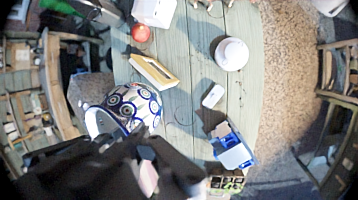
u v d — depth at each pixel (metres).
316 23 0.574
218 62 0.299
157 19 0.307
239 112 0.344
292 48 0.752
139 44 0.391
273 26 0.768
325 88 0.605
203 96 0.368
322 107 0.729
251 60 0.298
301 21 0.640
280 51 0.805
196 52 0.341
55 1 0.685
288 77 0.828
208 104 0.351
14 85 0.457
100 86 0.616
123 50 0.418
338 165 0.320
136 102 0.142
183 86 0.380
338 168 0.309
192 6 0.307
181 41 0.346
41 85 0.777
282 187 1.063
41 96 0.734
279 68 0.846
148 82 0.416
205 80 0.354
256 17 0.260
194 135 0.412
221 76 0.336
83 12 0.228
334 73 0.524
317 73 0.705
